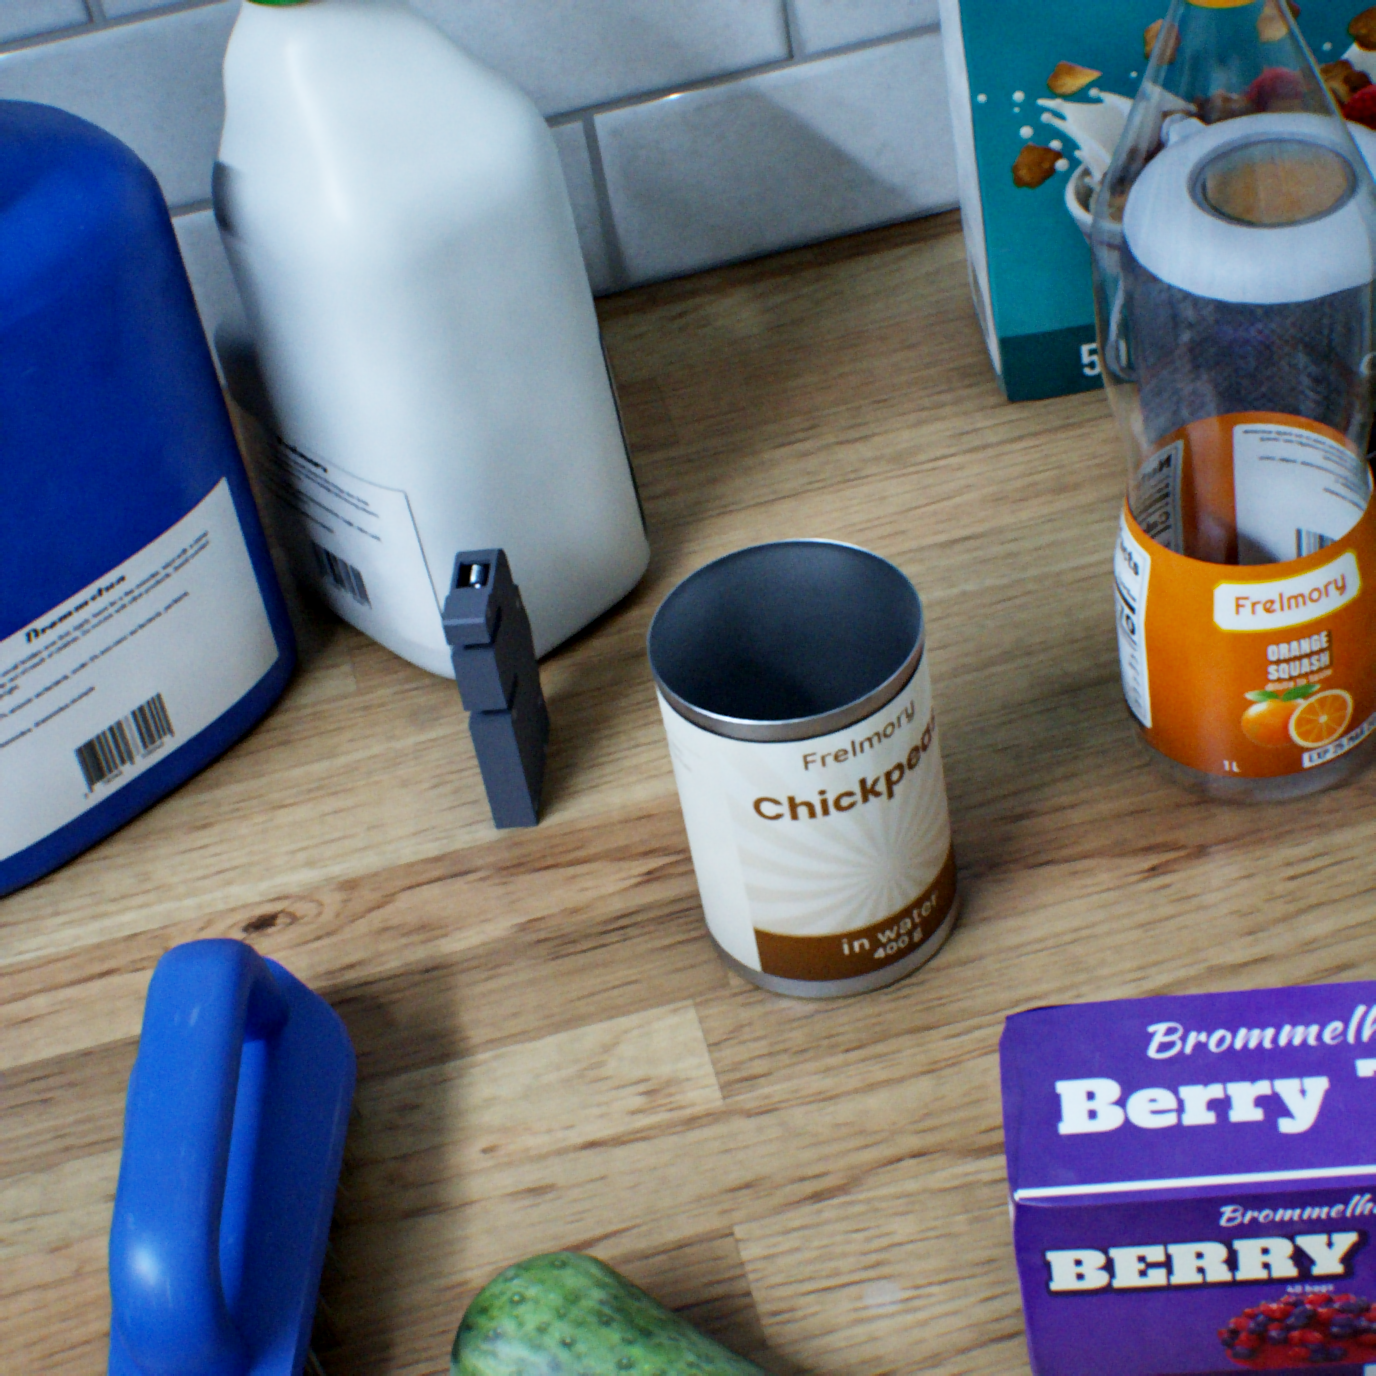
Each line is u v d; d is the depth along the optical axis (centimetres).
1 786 99.2
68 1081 96.1
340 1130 88.8
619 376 117.4
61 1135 94.5
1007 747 100.7
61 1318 89.6
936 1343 84.9
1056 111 105.2
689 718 88.3
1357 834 95.9
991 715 101.8
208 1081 84.1
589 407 102.5
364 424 99.0
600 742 103.4
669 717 89.5
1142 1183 78.0
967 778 99.9
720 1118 91.5
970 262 114.7
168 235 95.8
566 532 104.0
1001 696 102.4
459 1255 89.3
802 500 110.8
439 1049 94.9
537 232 97.7
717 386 116.1
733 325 118.6
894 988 94.1
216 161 97.0
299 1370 83.3
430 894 99.6
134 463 97.0
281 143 95.0
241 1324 84.0
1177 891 95.3
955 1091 91.0
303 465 103.6
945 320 117.0
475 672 96.8
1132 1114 79.6
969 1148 89.4
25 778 99.6
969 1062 91.7
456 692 106.2
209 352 99.5
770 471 112.2
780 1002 94.3
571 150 116.6
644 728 103.6
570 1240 89.1
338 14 94.4
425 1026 95.6
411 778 103.5
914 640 91.5
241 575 102.8
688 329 118.8
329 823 102.5
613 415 103.9
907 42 116.8
